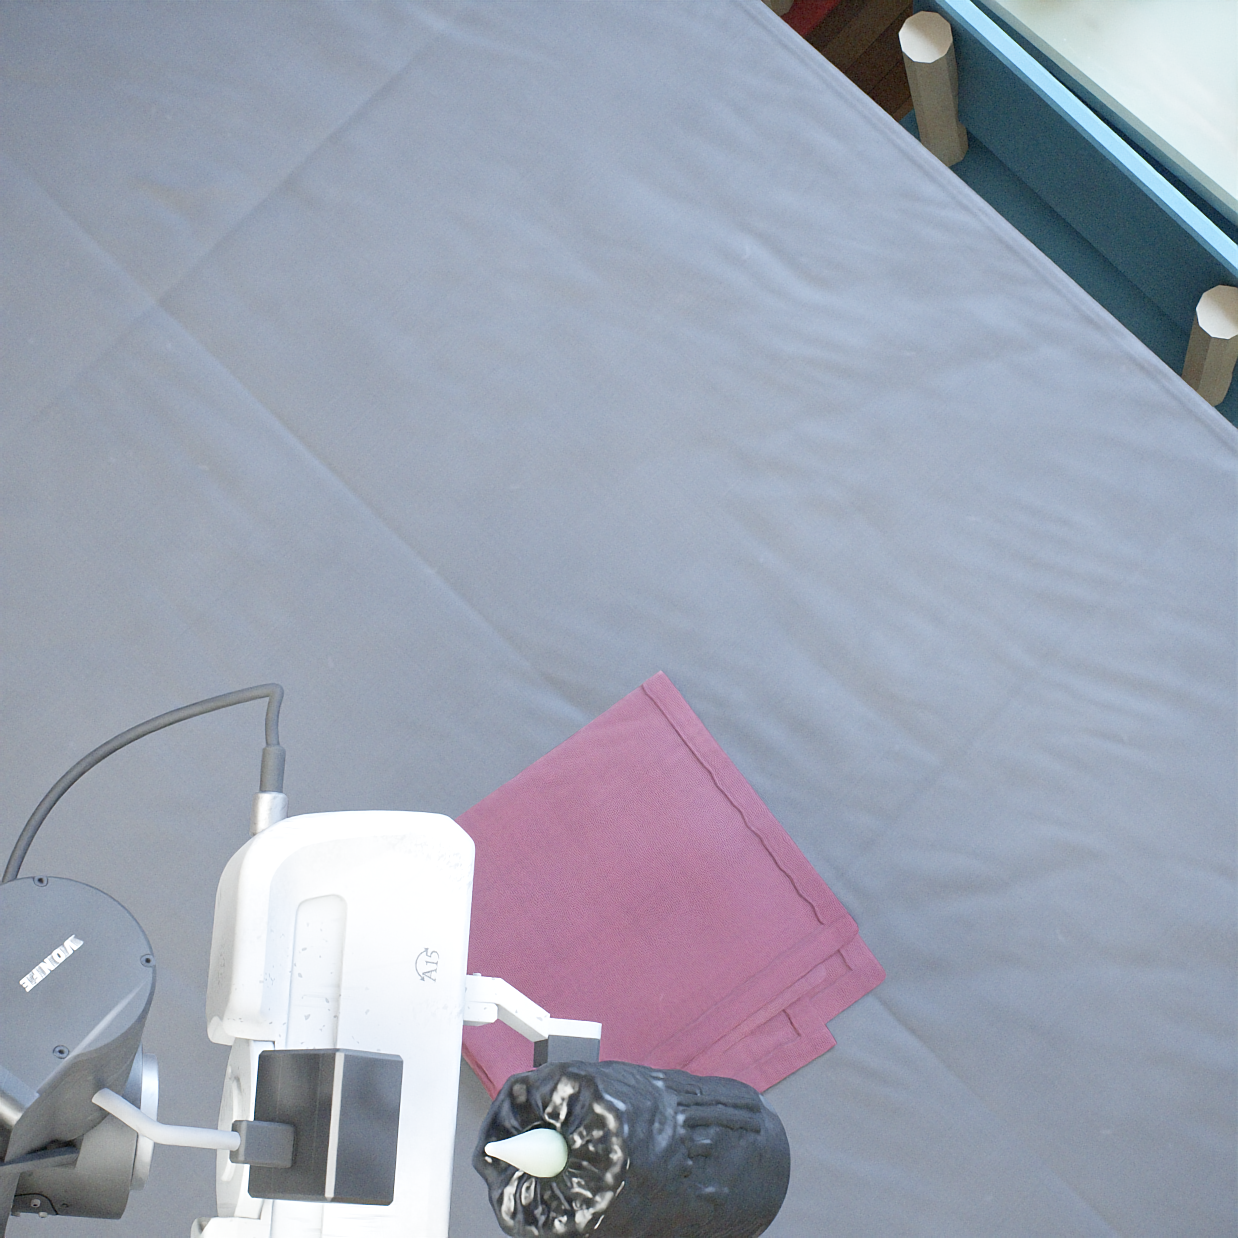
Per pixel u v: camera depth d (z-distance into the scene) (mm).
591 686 1208
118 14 1277
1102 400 1231
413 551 1222
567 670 1210
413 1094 870
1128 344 1236
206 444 1234
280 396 1238
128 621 1217
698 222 1251
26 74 1272
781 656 1209
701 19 1272
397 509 1226
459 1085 1173
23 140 1265
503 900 1185
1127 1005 1175
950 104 1578
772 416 1232
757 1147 901
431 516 1225
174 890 1192
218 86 1269
